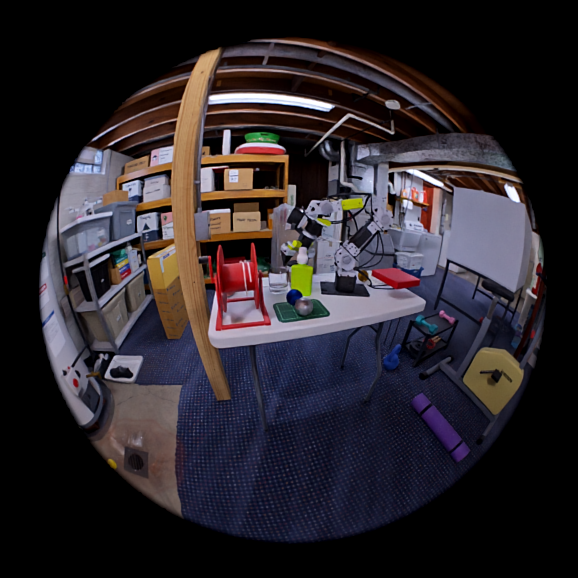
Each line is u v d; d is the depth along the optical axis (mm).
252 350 725
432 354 1381
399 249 3172
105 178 1179
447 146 1071
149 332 1567
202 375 1201
